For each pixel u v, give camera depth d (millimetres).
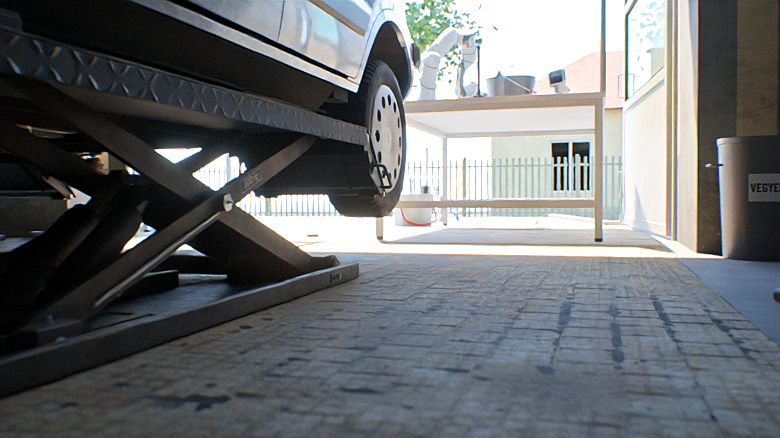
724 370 1002
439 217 7122
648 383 938
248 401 869
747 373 983
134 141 1291
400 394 895
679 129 3616
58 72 934
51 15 1144
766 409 820
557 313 1496
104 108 1598
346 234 4611
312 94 2150
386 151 2717
